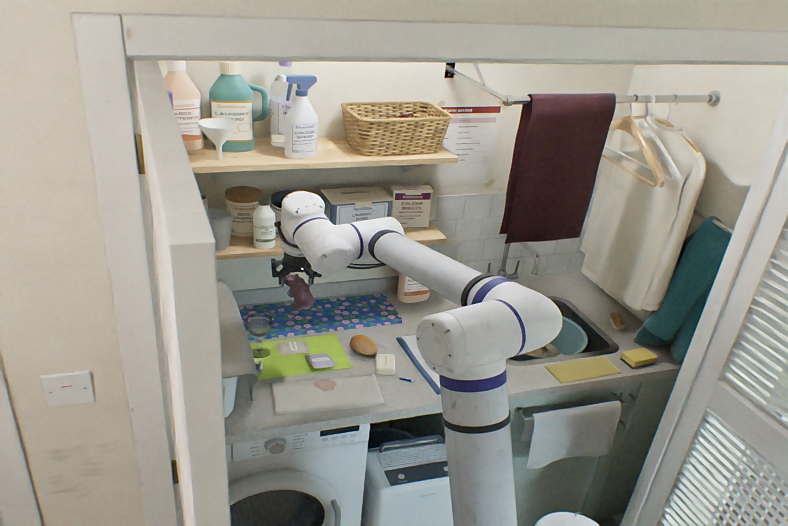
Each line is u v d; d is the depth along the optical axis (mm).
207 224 591
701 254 2133
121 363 1420
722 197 2152
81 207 1227
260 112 2142
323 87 2160
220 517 734
